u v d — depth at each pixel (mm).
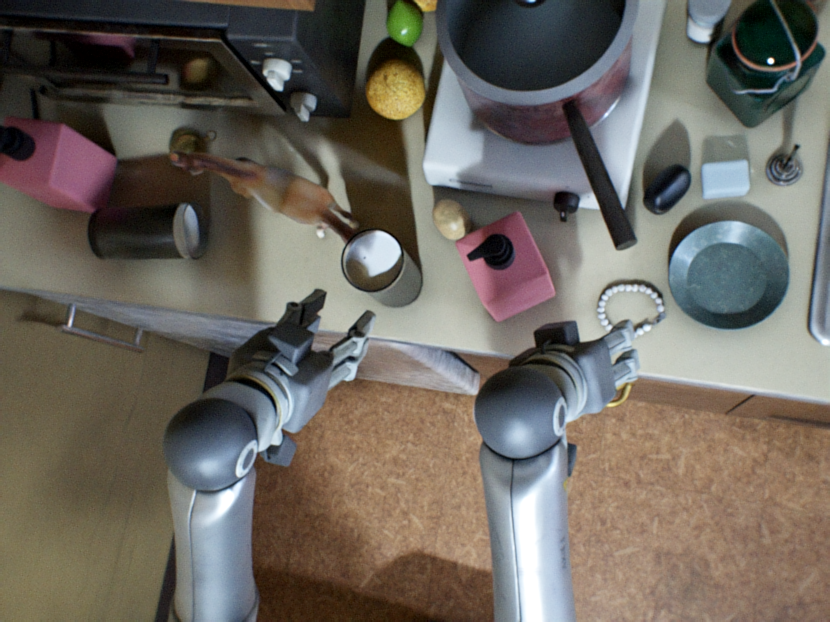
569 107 987
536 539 777
